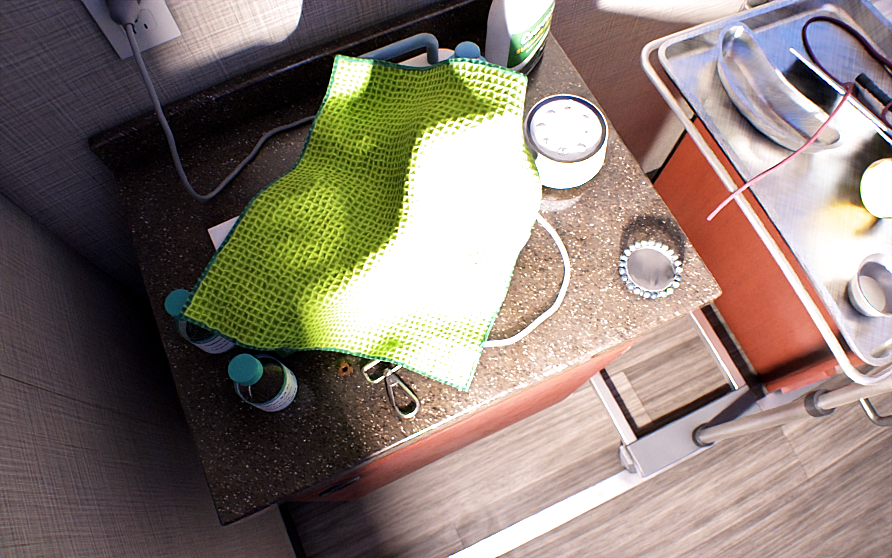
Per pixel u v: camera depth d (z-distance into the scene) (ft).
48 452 1.899
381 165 1.944
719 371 4.981
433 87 1.874
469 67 1.742
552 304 2.169
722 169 2.124
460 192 1.917
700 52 2.356
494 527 4.608
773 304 4.363
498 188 1.917
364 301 1.966
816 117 2.140
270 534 3.944
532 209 2.066
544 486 4.702
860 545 4.480
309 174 1.982
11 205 2.313
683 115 2.202
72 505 1.902
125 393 2.716
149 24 1.894
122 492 2.288
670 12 3.178
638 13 3.070
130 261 3.108
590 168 2.213
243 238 1.850
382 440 2.019
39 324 2.191
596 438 4.817
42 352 2.132
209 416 2.056
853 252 2.059
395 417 2.043
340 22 2.296
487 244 2.090
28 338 2.070
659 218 2.277
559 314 2.156
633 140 4.538
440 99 1.802
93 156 2.338
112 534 2.070
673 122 4.556
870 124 2.242
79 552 1.816
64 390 2.174
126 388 2.750
